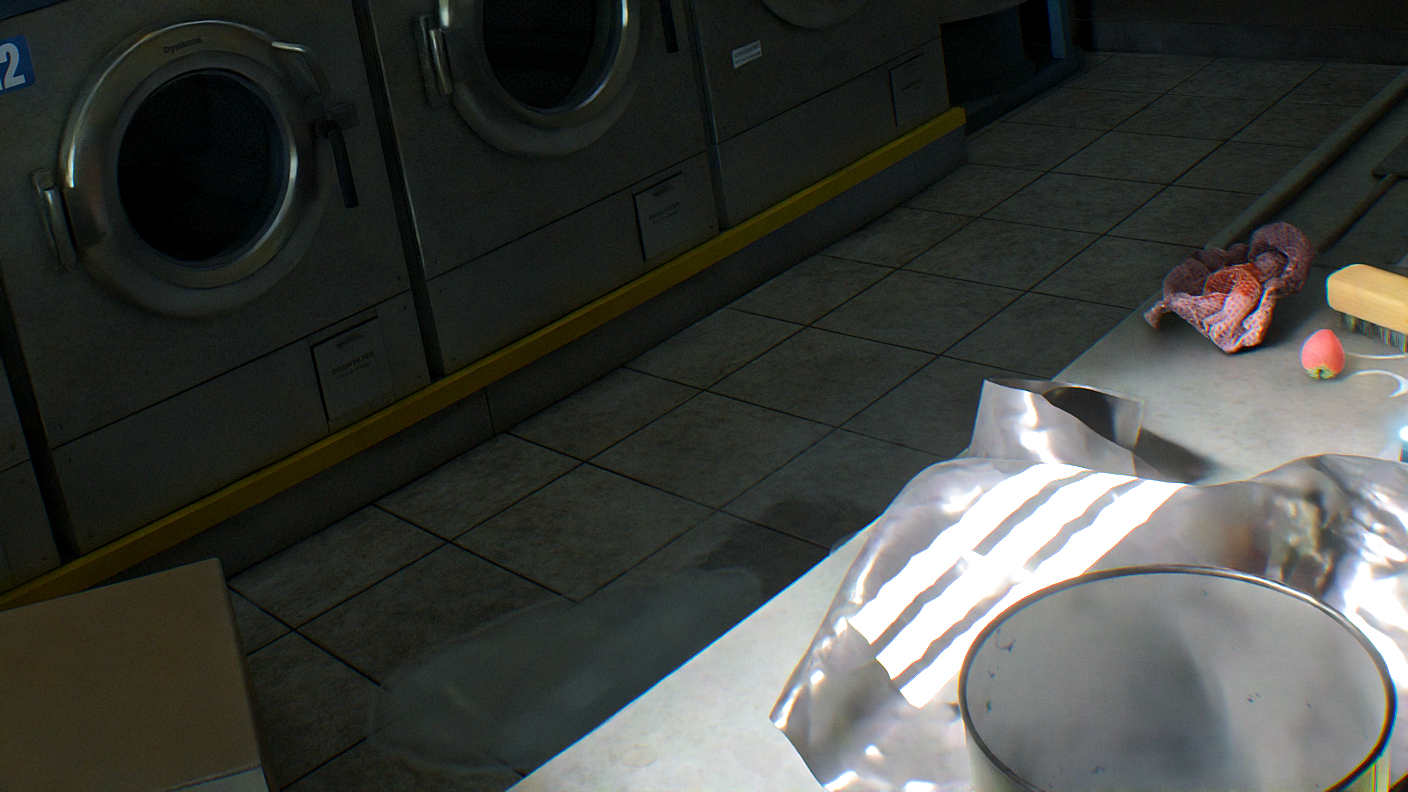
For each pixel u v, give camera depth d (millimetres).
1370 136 1140
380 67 2731
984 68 4123
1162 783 386
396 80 2744
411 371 2779
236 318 2556
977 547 626
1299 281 879
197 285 2452
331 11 2658
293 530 2607
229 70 2494
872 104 3577
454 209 2828
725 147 3268
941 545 633
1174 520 580
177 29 2430
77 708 1786
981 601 619
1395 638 556
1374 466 598
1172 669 378
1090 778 389
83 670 1869
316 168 2584
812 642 619
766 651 687
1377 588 572
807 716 592
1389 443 719
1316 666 345
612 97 2989
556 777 630
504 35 3439
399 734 2019
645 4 3039
